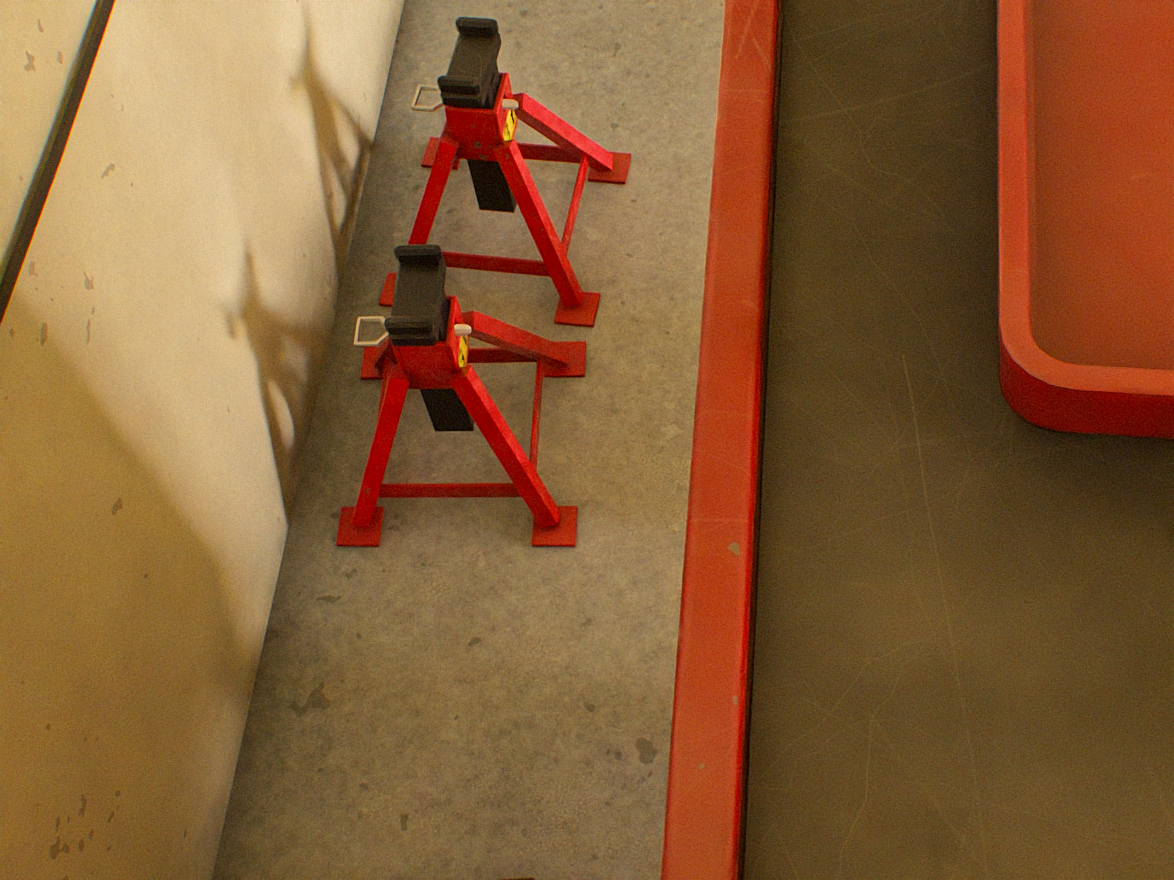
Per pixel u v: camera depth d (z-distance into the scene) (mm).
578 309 1604
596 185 1694
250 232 1370
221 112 1289
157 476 1186
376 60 1758
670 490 1490
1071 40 372
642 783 1343
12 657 972
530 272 1597
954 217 352
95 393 1074
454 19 1847
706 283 337
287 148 1461
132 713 1157
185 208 1221
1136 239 341
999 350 325
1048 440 320
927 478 318
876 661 299
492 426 1392
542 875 1310
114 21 1081
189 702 1269
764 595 308
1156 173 349
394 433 1407
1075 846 277
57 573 1028
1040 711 291
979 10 384
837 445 324
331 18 1583
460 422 1463
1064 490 314
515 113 1534
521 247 1660
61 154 986
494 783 1356
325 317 1602
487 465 1524
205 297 1270
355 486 1526
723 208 346
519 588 1451
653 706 1379
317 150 1553
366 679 1418
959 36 380
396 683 1413
